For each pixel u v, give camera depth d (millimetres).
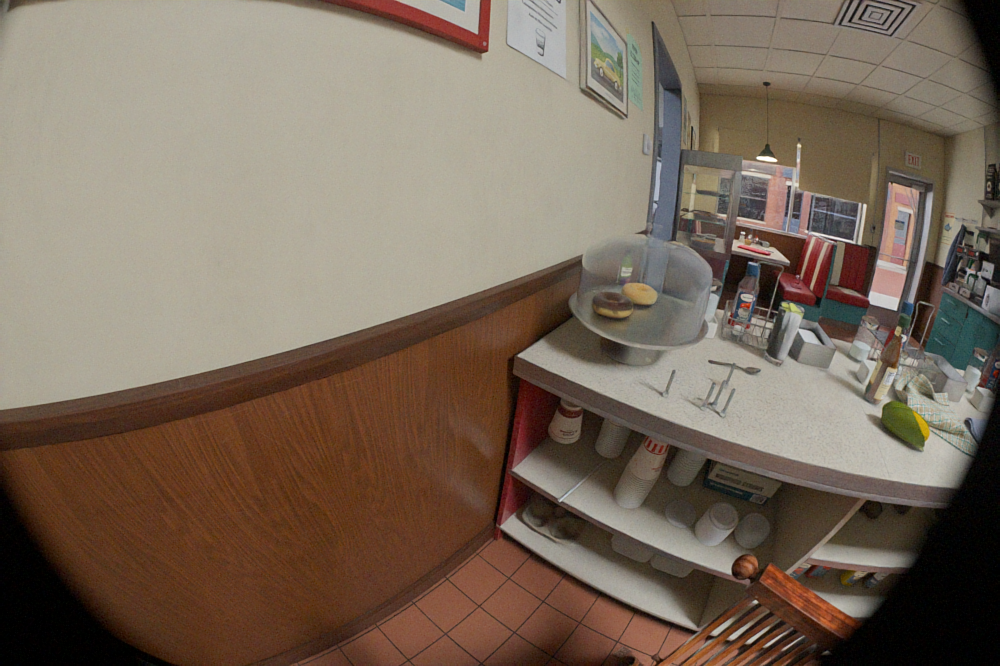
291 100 257
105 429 118
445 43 378
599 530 744
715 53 2207
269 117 244
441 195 429
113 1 87
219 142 213
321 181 301
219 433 232
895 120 1325
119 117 132
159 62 147
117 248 150
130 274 162
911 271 1428
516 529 781
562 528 772
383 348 382
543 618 499
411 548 524
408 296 417
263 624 211
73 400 97
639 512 536
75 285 114
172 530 154
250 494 254
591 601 538
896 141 1407
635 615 444
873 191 1822
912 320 1306
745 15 1428
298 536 305
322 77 274
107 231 140
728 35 1809
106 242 140
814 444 246
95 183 125
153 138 163
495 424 666
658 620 397
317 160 293
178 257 199
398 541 485
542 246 657
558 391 554
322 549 338
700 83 3113
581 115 700
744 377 476
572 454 770
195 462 203
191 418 207
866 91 1323
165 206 184
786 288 2287
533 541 729
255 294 264
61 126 85
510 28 463
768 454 273
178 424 194
